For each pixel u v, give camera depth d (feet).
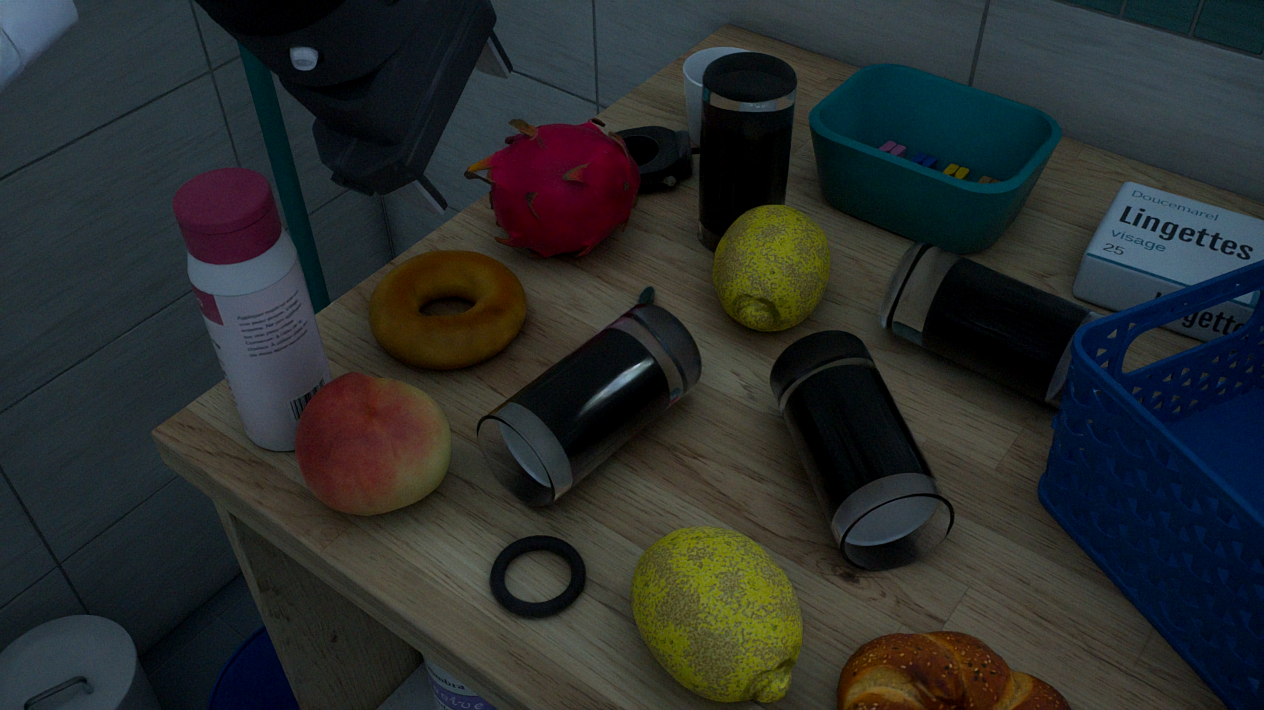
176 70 4.165
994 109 2.736
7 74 1.191
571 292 2.599
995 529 2.096
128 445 4.718
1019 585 2.007
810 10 3.289
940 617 1.964
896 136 2.921
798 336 2.479
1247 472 2.153
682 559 1.787
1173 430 2.232
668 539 1.848
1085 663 1.894
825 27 3.290
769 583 1.764
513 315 2.418
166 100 4.184
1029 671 1.886
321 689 3.132
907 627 1.951
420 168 1.835
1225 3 2.592
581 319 2.532
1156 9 2.693
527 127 2.548
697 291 2.593
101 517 4.762
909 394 2.347
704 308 2.550
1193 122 2.790
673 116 3.120
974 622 1.955
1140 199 2.579
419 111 1.789
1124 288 2.455
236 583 5.598
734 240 2.394
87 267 4.209
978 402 2.327
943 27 3.060
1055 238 2.705
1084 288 2.509
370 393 2.051
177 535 5.167
